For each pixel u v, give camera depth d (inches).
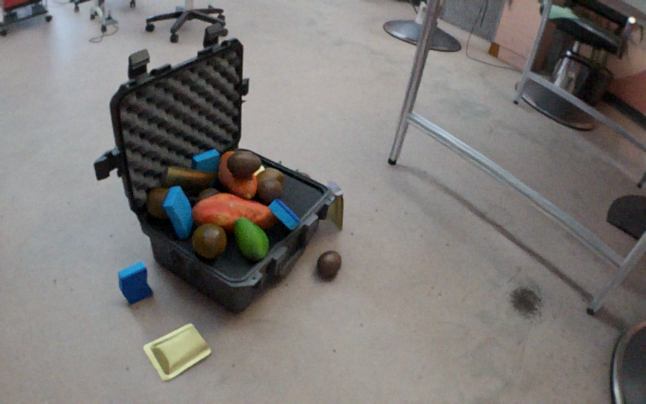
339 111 67.92
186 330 33.69
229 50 38.58
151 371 30.91
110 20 92.36
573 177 64.20
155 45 82.38
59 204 43.50
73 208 43.42
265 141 58.44
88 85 66.19
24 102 60.09
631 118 97.64
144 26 91.96
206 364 32.45
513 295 42.34
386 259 44.47
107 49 79.42
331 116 66.28
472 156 47.38
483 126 72.26
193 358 32.18
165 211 34.24
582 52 103.18
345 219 48.45
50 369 28.51
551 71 109.91
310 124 63.51
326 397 31.67
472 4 120.40
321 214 43.17
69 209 43.19
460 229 49.71
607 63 97.94
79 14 99.71
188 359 31.98
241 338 34.97
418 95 77.66
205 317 36.02
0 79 66.41
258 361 33.48
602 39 66.67
